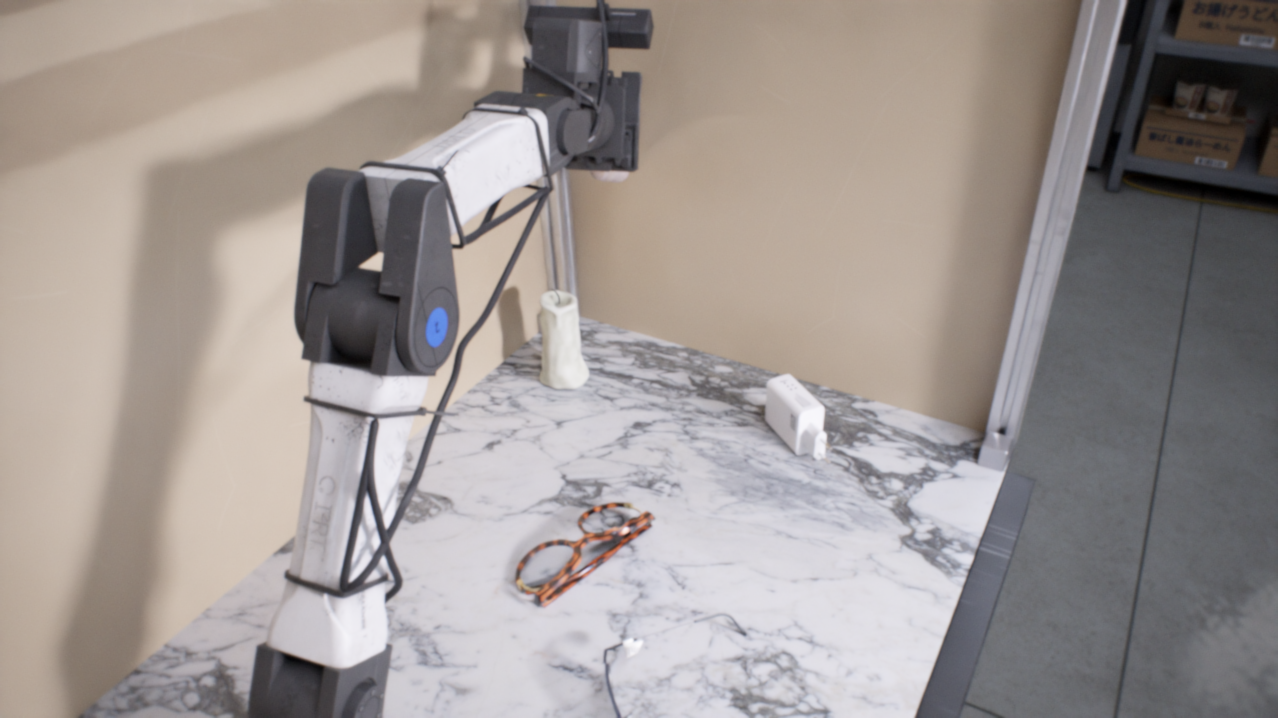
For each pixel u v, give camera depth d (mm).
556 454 1018
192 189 725
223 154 741
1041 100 827
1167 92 3394
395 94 889
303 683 609
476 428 1059
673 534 913
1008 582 1787
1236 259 2820
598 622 825
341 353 621
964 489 956
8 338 630
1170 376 2329
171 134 697
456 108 971
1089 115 785
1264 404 2225
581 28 814
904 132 904
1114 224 3032
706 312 1143
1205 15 2902
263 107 763
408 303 585
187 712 757
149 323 722
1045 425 2180
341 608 604
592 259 1192
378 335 593
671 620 825
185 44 688
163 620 808
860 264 1002
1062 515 1933
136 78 662
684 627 818
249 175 768
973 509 931
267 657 611
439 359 626
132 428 733
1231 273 2750
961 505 936
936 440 1022
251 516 867
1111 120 3260
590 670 783
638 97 948
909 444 1017
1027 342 920
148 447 750
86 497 713
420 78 913
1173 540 1866
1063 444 2122
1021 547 1862
